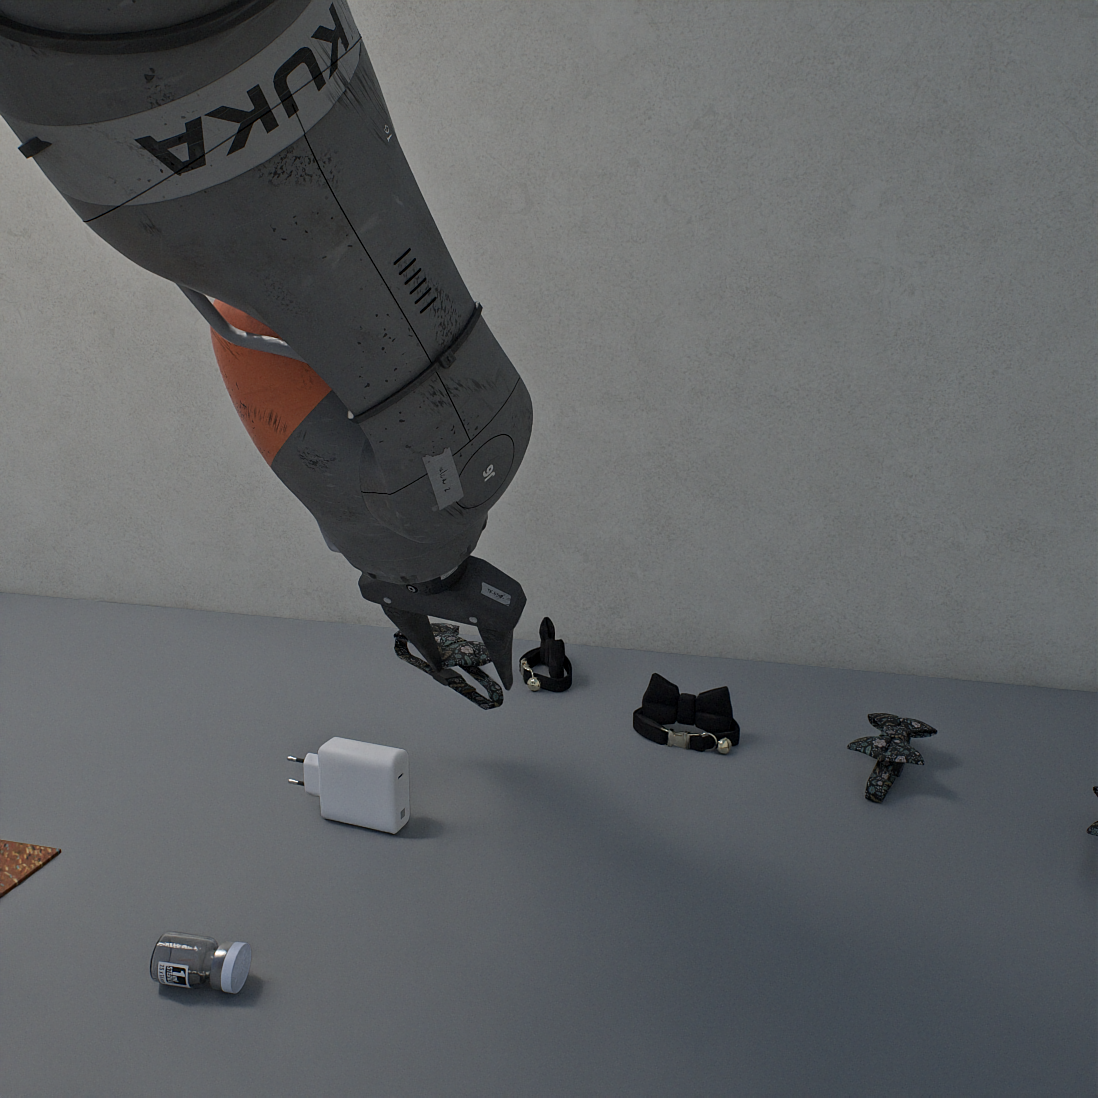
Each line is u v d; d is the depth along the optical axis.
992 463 1.073
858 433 1.099
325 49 0.365
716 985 0.604
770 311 1.090
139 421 1.307
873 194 1.039
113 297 1.274
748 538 1.155
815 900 0.690
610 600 1.212
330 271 0.401
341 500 0.509
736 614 1.179
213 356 1.260
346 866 0.725
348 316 0.413
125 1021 0.570
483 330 0.467
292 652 1.154
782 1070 0.539
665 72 1.059
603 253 1.118
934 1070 0.540
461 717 0.982
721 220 1.080
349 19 0.385
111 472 1.336
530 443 1.189
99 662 1.118
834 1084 0.529
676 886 0.705
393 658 1.139
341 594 1.297
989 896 0.697
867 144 1.030
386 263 0.413
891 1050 0.554
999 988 0.604
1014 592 1.099
